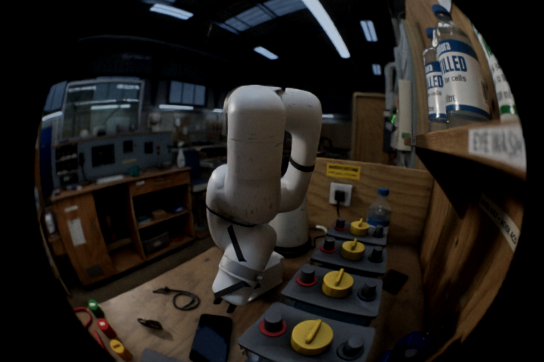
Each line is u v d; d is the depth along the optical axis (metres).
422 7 0.340
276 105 0.241
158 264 1.671
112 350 0.120
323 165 0.779
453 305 0.188
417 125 0.639
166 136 2.031
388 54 7.777
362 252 0.294
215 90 8.769
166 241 1.888
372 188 0.700
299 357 0.127
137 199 2.048
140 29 3.995
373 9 4.561
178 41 5.678
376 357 0.225
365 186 0.712
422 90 0.596
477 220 0.214
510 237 0.082
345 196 0.746
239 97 0.239
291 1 4.641
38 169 0.554
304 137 0.366
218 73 8.626
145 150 1.808
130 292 0.349
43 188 2.053
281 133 0.263
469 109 0.141
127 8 2.439
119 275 1.287
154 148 1.912
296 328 0.152
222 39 6.711
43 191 2.048
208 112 8.372
